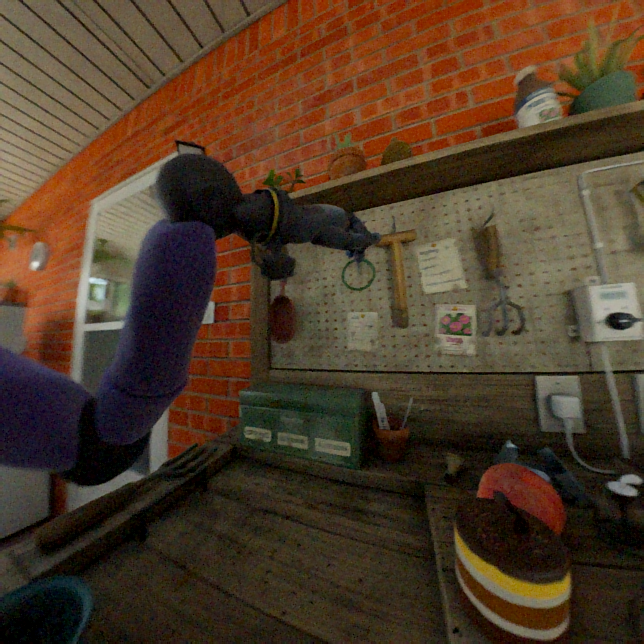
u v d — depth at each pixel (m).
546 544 0.151
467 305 0.467
